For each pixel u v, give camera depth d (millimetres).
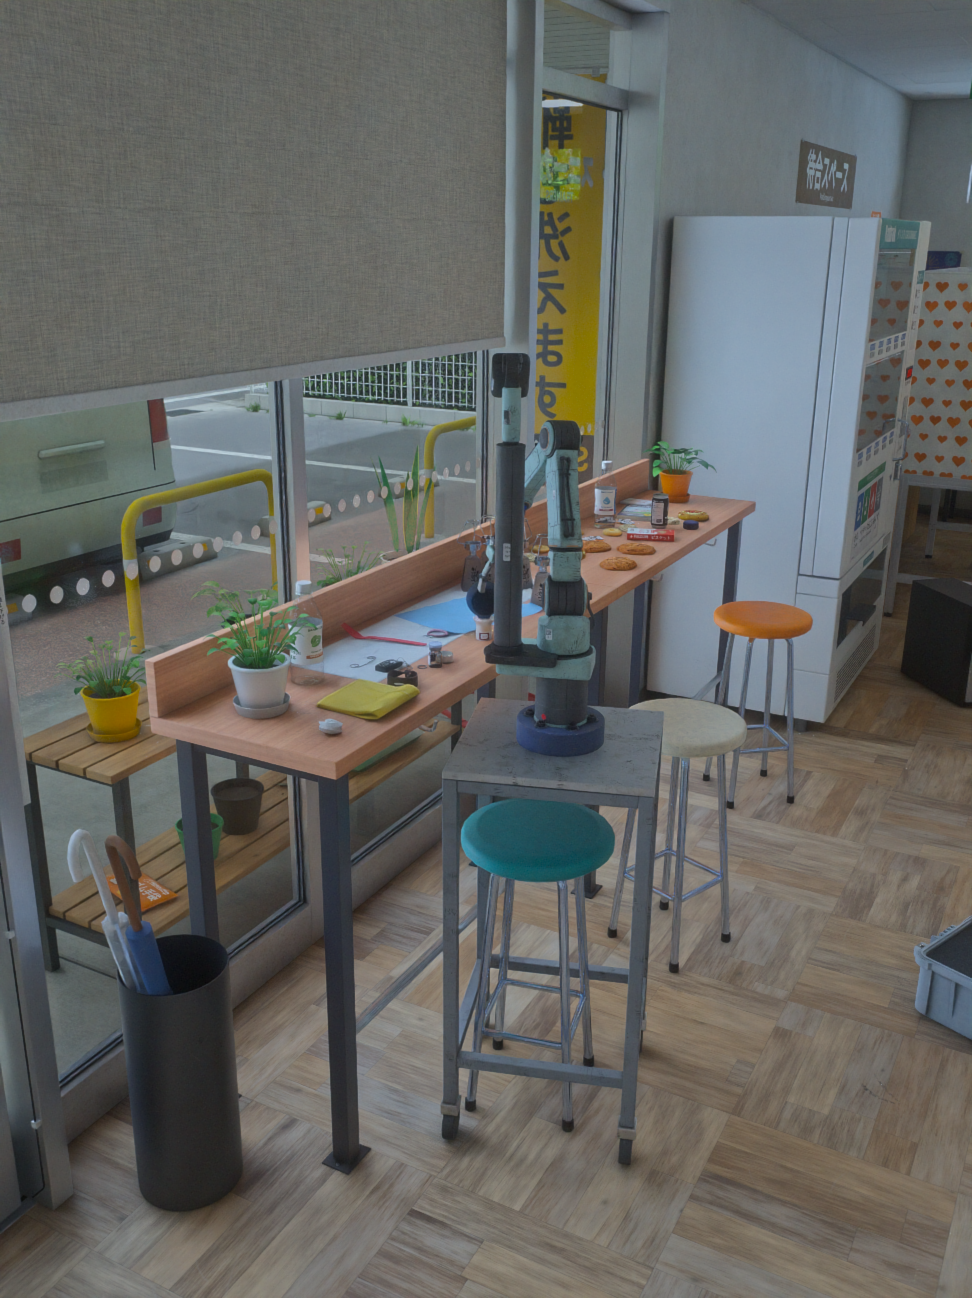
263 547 7086
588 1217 2248
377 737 2133
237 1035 2749
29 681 4921
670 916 3255
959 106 7402
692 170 4305
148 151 2113
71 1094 2396
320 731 2151
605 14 3725
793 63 5168
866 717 4642
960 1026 2771
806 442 4132
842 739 4433
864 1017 2840
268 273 2449
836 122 5962
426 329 3020
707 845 3641
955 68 6148
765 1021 2821
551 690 2234
